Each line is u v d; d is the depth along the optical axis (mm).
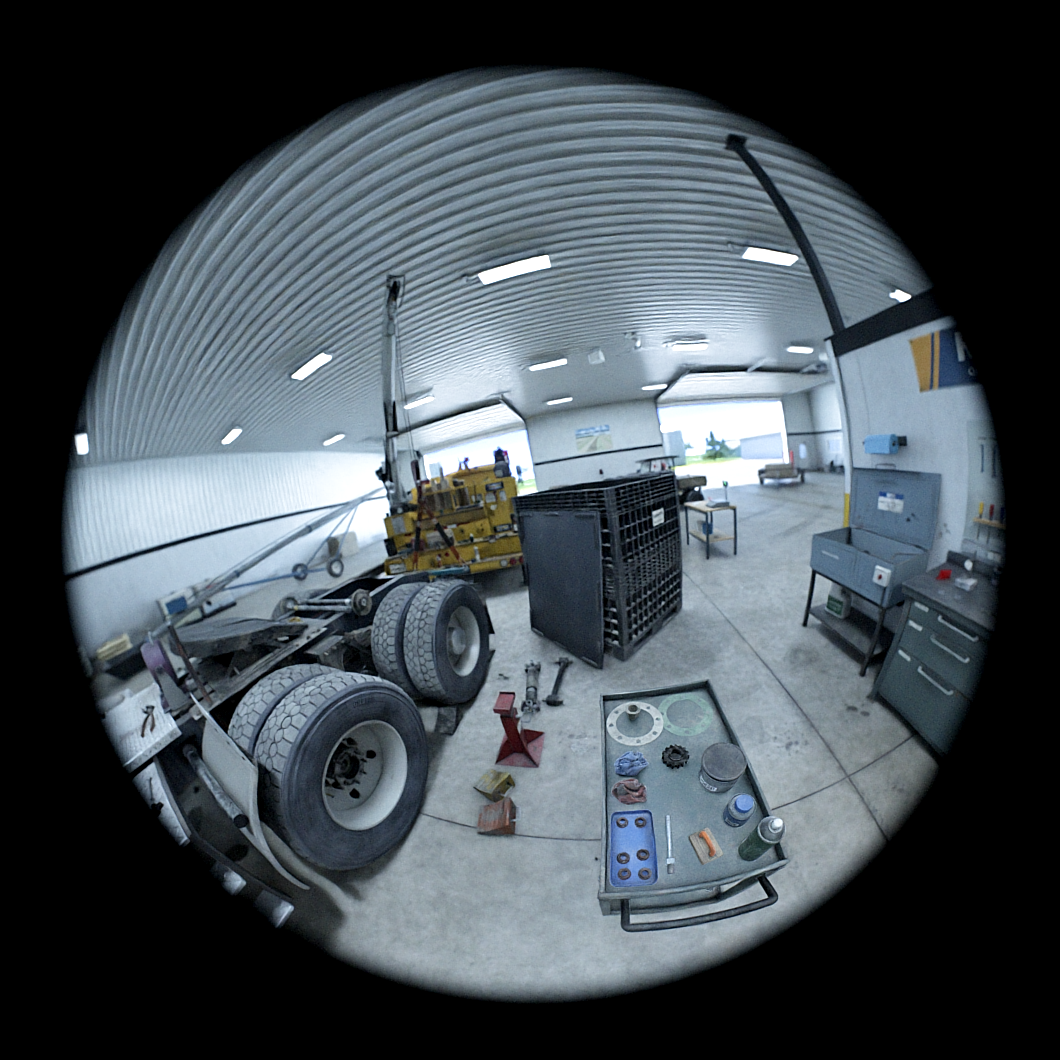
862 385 1116
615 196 1911
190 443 4314
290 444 8562
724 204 1655
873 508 1268
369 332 4165
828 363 6730
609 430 14961
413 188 1452
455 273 3252
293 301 2443
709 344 6878
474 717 1853
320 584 6883
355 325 3797
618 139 1006
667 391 11732
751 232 2013
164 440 3287
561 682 2134
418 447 16197
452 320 4694
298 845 386
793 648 1635
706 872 265
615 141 1039
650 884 278
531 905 525
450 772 1346
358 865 528
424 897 533
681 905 338
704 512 3900
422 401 8725
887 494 1103
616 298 4606
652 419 14381
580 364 8498
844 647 1340
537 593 2877
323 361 4261
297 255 1705
